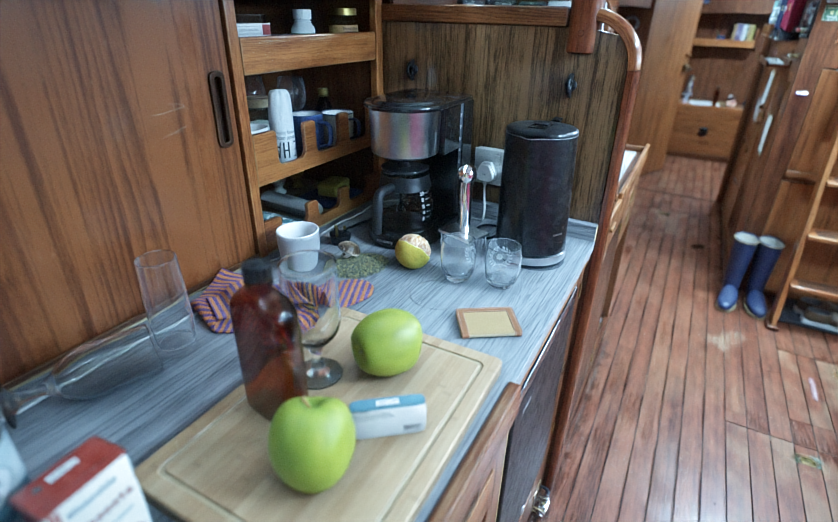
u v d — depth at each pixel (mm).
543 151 910
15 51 582
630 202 1786
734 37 5037
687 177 4656
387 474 532
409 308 872
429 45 1169
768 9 4702
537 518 1466
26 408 631
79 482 391
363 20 1203
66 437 593
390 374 652
